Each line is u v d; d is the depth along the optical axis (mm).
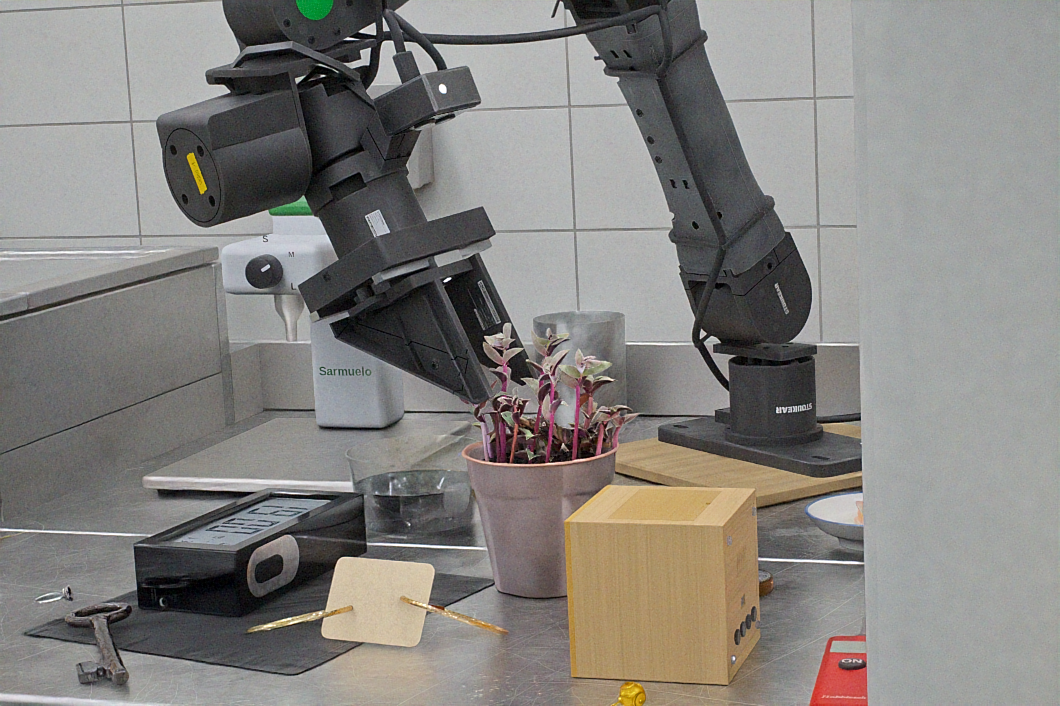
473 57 1693
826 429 1543
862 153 108
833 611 1109
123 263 1613
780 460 1413
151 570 1168
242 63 1171
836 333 1633
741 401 1453
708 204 1365
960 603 108
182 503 1444
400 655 1068
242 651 1086
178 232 1806
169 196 1803
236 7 1173
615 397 1605
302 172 1160
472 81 1160
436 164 1718
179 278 1650
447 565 1243
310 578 1216
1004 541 107
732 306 1421
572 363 1589
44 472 1467
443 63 1169
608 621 1008
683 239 1414
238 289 1487
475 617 1131
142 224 1816
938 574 108
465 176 1712
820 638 1063
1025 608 107
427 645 1083
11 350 1427
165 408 1630
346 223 1178
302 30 1161
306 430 1614
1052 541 106
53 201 1841
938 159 105
